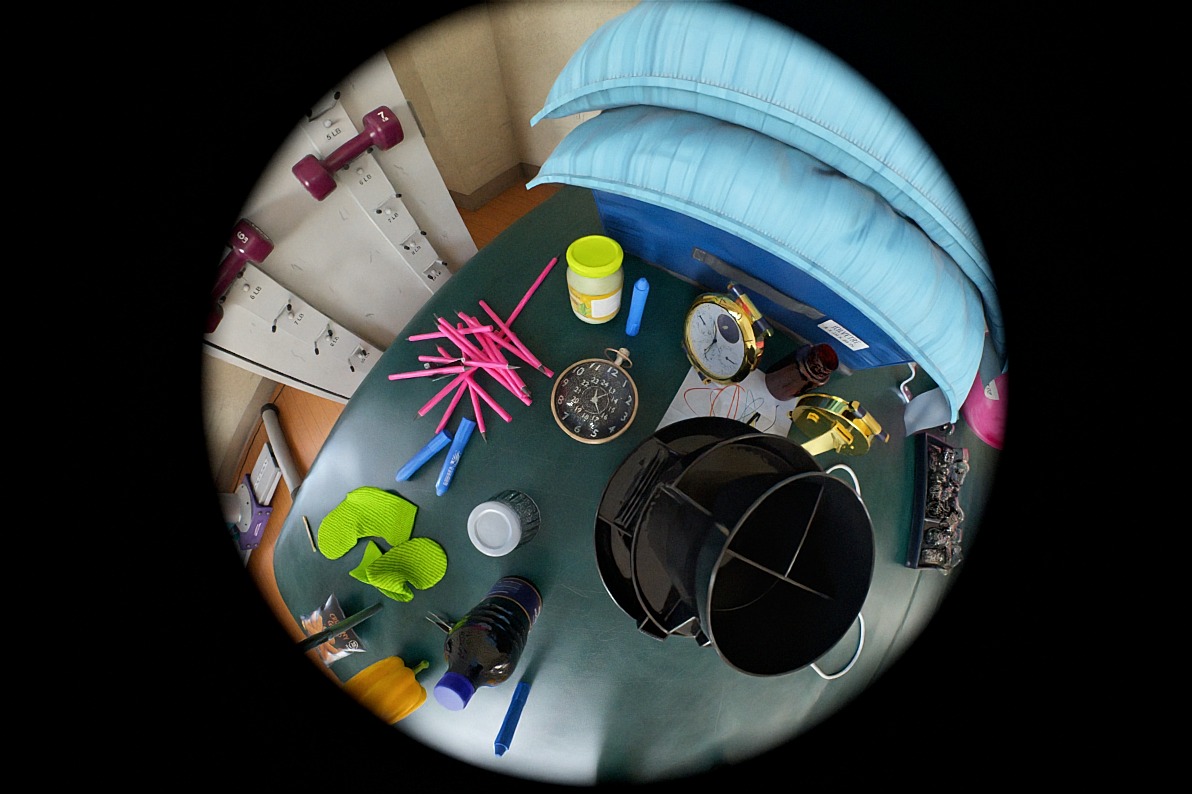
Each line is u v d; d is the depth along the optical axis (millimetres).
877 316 154
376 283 474
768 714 162
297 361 365
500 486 276
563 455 288
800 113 89
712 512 135
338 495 256
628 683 196
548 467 284
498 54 583
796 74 70
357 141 225
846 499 115
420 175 403
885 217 114
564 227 406
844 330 238
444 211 521
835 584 110
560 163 194
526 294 348
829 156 104
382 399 305
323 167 199
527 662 204
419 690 148
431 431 293
